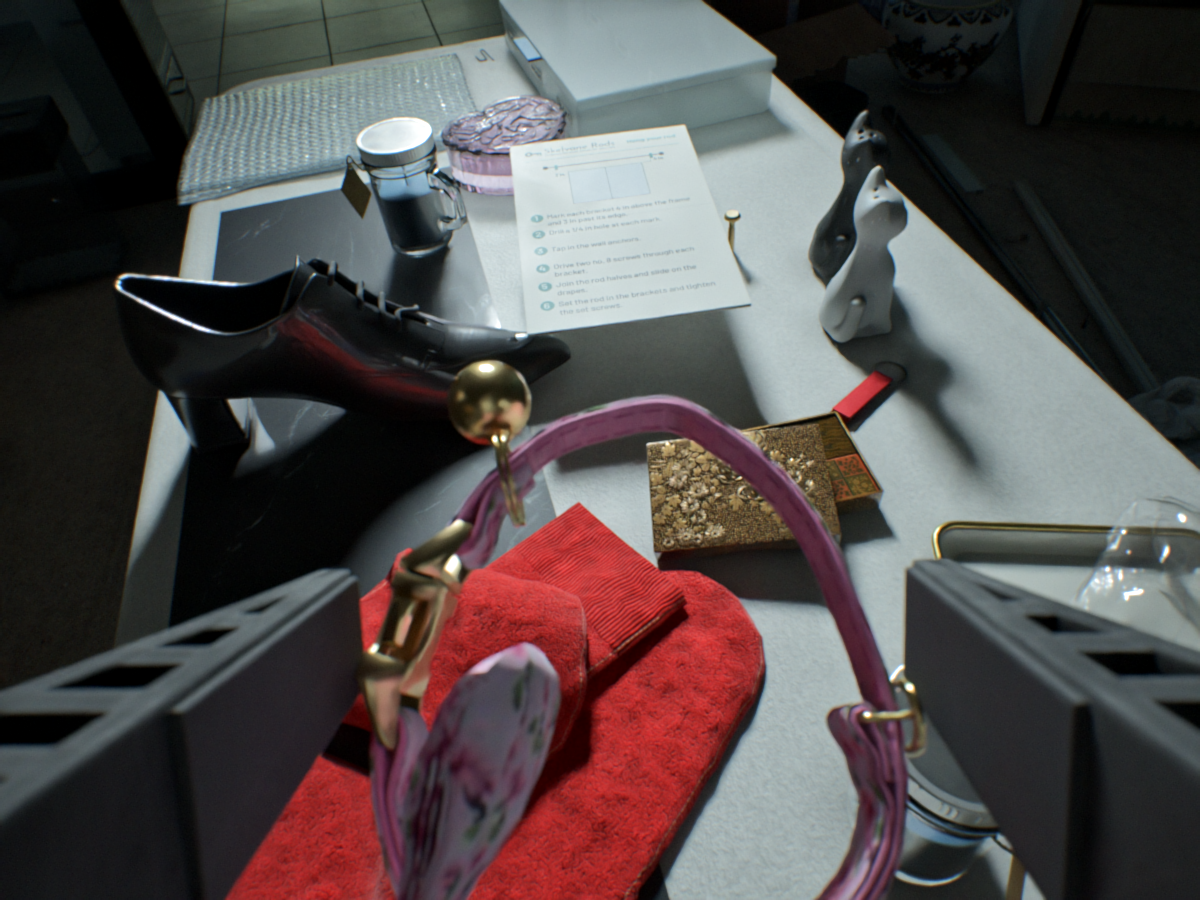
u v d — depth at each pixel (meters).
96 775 0.051
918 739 0.087
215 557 0.450
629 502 0.458
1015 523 0.410
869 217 0.473
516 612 0.364
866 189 0.481
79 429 1.619
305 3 3.362
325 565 0.441
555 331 0.484
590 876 0.317
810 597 0.407
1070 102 2.144
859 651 0.097
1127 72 2.023
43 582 1.358
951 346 0.531
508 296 0.603
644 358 0.544
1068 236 1.844
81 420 1.637
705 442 0.112
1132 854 0.051
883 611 0.399
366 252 0.657
